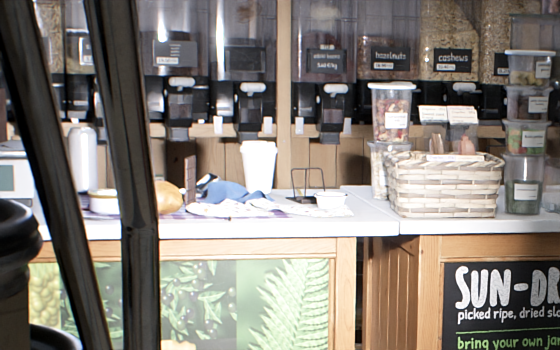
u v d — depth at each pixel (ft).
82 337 3.740
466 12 15.796
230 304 10.230
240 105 14.199
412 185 10.417
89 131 11.004
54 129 2.650
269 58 16.084
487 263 10.857
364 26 16.393
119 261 9.894
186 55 14.179
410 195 10.438
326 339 10.515
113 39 4.497
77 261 3.231
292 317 10.395
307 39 15.518
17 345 3.122
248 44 15.438
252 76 14.742
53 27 13.694
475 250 10.759
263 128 14.737
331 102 14.553
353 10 16.303
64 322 9.897
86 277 3.341
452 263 10.770
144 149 5.294
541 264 10.997
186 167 10.278
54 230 3.063
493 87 15.443
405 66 15.021
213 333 10.242
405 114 11.281
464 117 11.077
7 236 2.983
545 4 11.361
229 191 10.870
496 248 10.807
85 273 3.317
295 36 16.132
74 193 2.941
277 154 14.850
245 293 10.245
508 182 10.845
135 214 5.790
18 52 2.359
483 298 10.915
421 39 15.130
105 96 4.876
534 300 11.051
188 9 15.638
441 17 15.592
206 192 11.171
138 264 5.974
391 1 16.439
